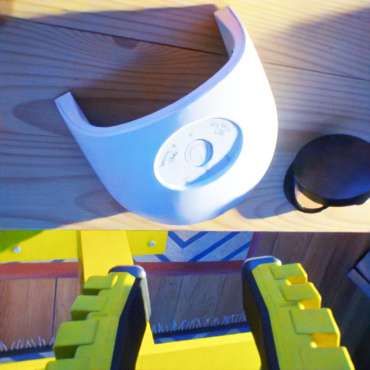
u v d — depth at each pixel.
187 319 1.555
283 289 0.119
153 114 0.254
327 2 0.311
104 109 0.300
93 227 0.346
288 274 0.125
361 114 0.372
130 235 1.266
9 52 0.264
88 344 0.106
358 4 0.319
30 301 1.300
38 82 0.278
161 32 0.286
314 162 0.338
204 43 0.298
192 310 1.539
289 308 0.112
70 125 0.268
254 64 0.267
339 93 0.354
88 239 0.830
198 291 1.500
